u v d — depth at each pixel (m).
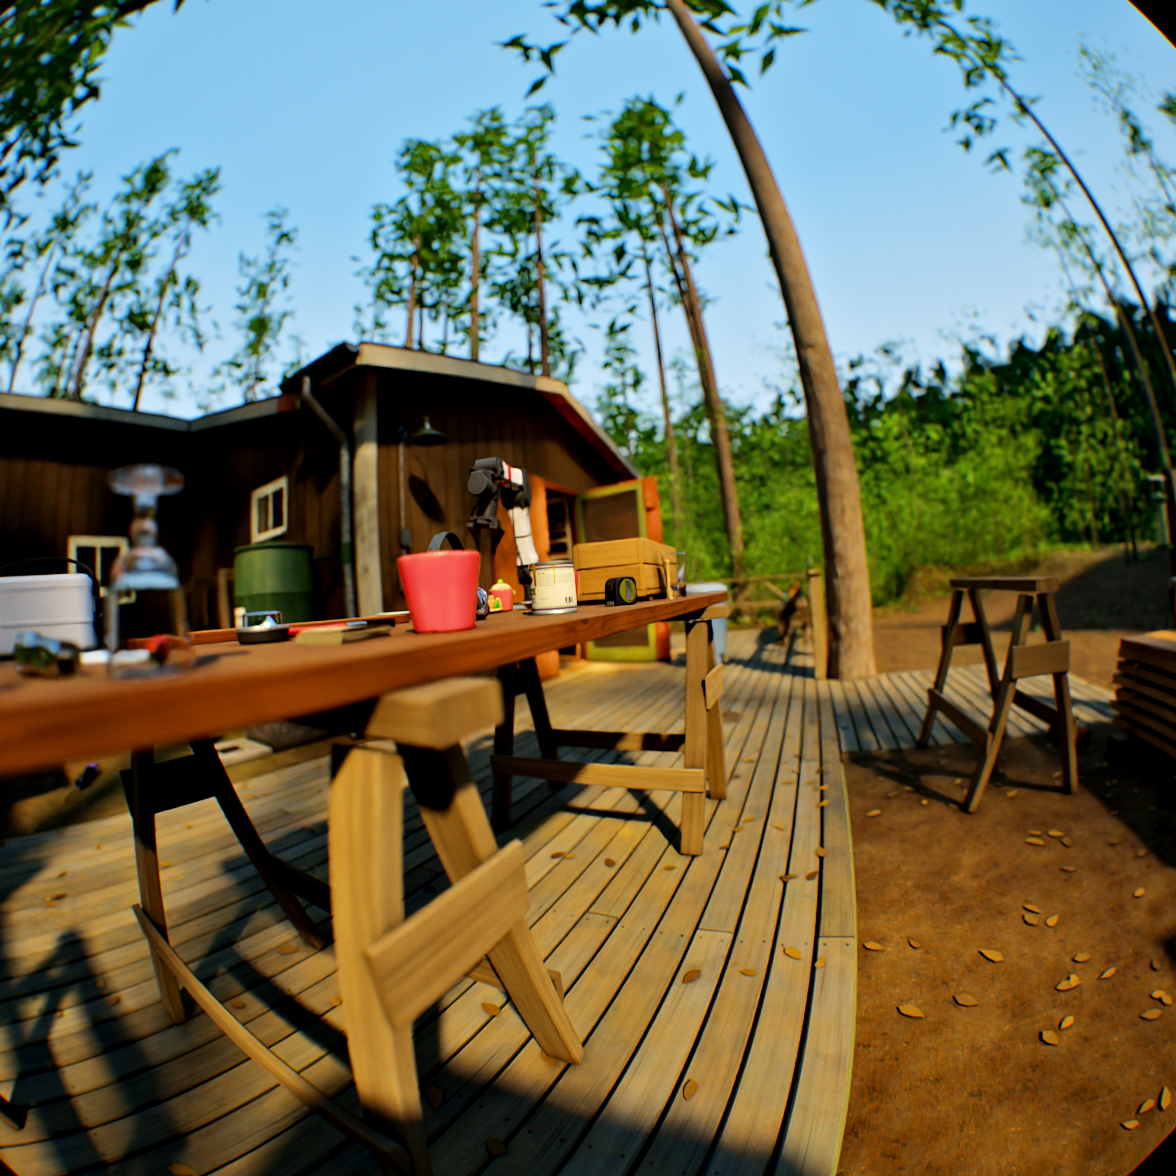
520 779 2.104
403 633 0.624
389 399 3.128
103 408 3.175
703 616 1.469
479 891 0.421
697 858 1.286
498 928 0.437
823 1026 0.558
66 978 0.429
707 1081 0.496
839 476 3.251
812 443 3.401
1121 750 0.970
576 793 1.907
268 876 0.809
